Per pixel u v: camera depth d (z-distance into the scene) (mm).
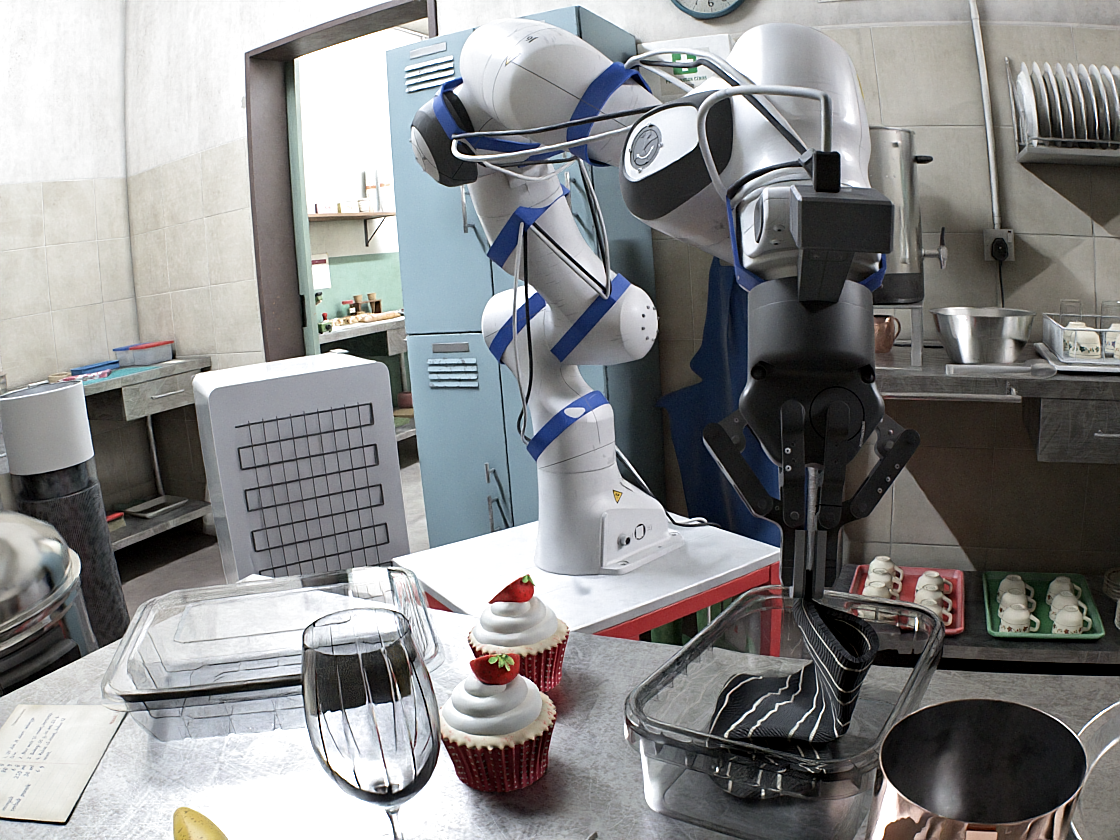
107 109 3291
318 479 2278
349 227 4992
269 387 2169
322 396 2250
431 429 2395
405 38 5350
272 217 3168
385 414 2352
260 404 2163
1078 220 1822
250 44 2942
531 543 1252
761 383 449
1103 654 1562
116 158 3387
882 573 2046
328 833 394
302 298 3386
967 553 2168
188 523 3735
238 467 2155
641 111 573
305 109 4543
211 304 3325
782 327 431
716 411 2399
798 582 428
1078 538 1997
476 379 2287
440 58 2109
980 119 1885
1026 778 296
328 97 4713
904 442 427
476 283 2218
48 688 543
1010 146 1865
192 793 424
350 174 4960
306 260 3302
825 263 388
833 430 430
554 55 647
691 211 509
